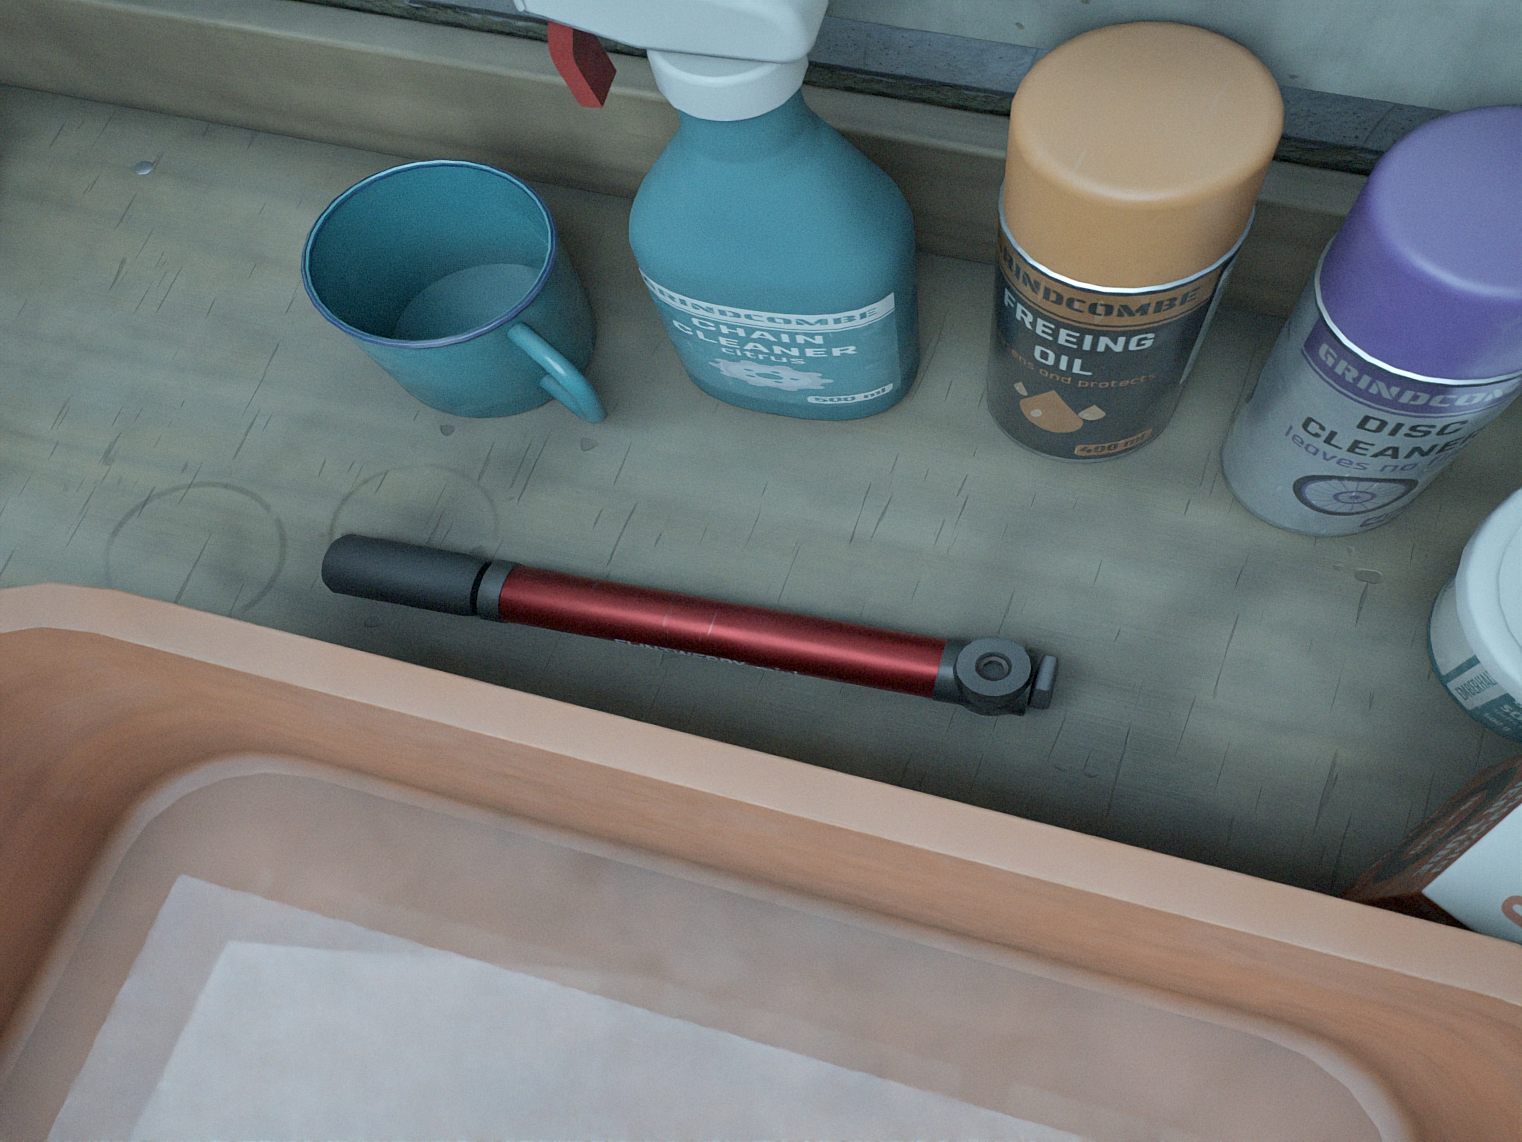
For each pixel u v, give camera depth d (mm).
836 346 498
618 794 422
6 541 593
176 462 596
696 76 371
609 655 549
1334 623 523
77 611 416
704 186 423
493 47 543
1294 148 491
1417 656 516
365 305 575
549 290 523
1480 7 355
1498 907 389
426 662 556
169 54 596
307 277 524
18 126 662
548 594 533
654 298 505
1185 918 359
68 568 585
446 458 583
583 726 389
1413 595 523
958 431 563
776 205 425
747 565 555
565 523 568
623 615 527
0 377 619
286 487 587
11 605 419
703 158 413
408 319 603
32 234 642
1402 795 501
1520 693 440
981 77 500
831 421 571
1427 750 505
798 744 530
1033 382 493
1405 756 505
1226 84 373
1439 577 525
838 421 570
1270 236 509
